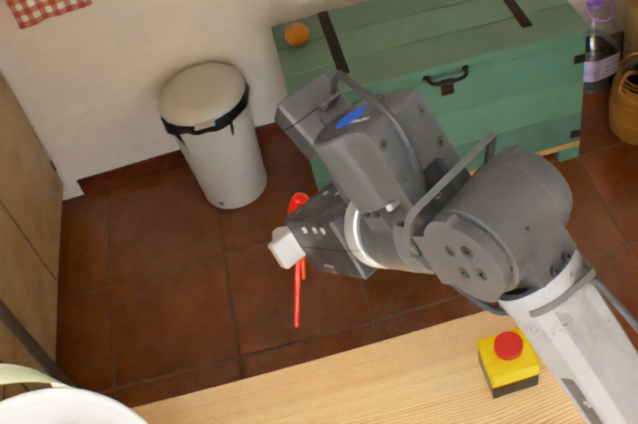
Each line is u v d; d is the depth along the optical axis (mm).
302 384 1110
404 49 2056
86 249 2473
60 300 2345
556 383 1037
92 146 2512
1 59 2194
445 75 2023
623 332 444
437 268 446
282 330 2132
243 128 2275
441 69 1993
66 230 2549
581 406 453
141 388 2080
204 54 2354
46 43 2195
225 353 2113
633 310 1968
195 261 2356
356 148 447
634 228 2143
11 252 1961
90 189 2630
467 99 2099
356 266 545
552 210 412
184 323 2205
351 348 2056
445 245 422
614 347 440
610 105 2325
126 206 2572
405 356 1111
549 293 414
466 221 404
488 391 1049
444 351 1105
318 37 2161
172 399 1128
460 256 417
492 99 2118
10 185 2071
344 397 1084
